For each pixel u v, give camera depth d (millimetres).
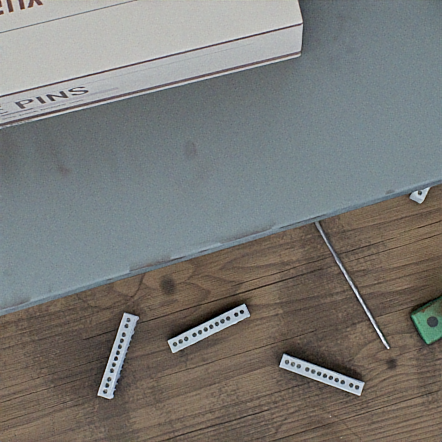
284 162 572
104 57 515
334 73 575
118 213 570
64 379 1381
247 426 1375
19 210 571
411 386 1377
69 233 570
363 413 1375
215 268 1389
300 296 1386
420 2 577
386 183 571
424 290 1386
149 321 1385
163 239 569
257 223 570
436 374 1378
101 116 574
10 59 516
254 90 575
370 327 1383
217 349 1382
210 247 569
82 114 574
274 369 1380
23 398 1380
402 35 576
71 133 574
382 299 1385
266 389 1378
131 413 1377
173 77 555
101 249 569
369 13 577
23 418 1378
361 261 1389
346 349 1381
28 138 574
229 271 1389
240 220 570
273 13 516
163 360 1382
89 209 571
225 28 516
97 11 517
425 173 571
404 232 1391
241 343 1382
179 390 1379
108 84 539
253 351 1382
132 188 571
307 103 574
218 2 517
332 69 575
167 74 547
